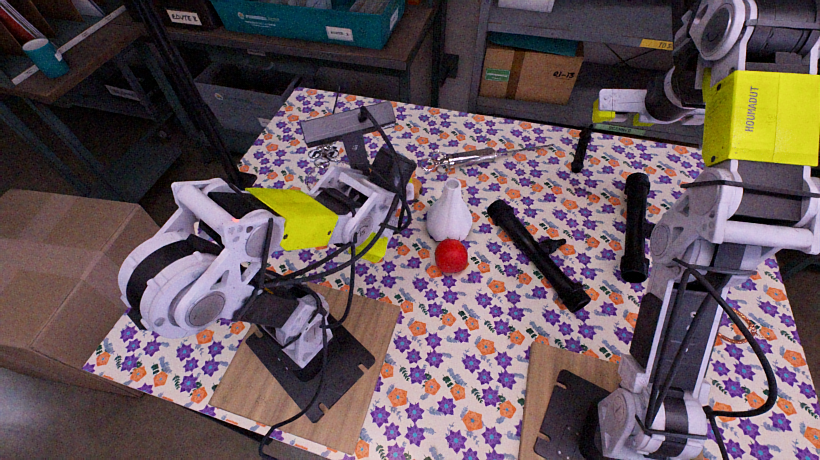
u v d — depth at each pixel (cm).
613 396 46.3
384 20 125.6
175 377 62.7
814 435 54.6
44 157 163.8
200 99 69.7
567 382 57.8
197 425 137.3
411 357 63.2
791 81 32.2
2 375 150.5
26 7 133.2
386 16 126.5
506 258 73.5
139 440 135.2
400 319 67.1
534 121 194.6
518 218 78.9
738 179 31.8
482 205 81.3
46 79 129.2
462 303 68.4
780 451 53.6
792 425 55.4
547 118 150.0
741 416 37.4
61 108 252.2
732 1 33.3
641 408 41.4
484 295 69.2
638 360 43.0
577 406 55.8
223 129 208.1
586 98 154.0
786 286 159.8
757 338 62.9
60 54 129.0
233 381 60.6
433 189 84.5
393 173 51.5
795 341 62.3
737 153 32.3
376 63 131.0
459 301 68.7
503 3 132.9
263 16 134.2
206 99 192.2
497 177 85.8
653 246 41.1
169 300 31.1
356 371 59.9
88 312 117.0
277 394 59.2
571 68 139.8
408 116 99.4
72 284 112.4
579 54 136.6
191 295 31.4
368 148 92.9
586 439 50.8
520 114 152.0
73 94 239.0
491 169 87.3
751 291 67.7
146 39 158.1
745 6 33.1
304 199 43.4
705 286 35.1
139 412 140.6
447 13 171.9
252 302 39.3
